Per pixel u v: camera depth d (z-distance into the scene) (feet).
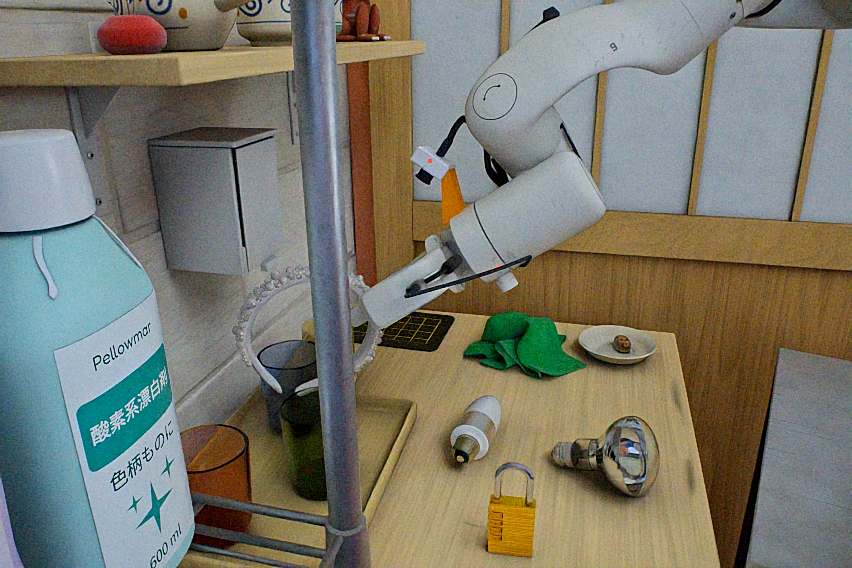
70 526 0.913
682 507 2.138
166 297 2.264
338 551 1.223
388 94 3.535
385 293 1.889
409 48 2.867
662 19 1.877
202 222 2.148
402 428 2.463
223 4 1.654
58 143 0.847
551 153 2.054
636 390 2.841
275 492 2.211
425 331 3.405
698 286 3.505
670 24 1.877
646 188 3.407
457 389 2.869
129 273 0.969
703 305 3.534
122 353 0.942
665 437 2.510
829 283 3.328
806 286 3.362
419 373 3.007
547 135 1.978
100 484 0.927
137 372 0.979
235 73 1.541
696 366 3.662
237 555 1.167
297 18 0.908
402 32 3.403
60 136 0.853
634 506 2.147
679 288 3.535
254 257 2.215
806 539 1.858
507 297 3.807
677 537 2.011
